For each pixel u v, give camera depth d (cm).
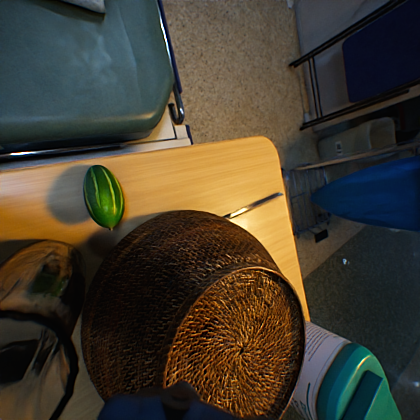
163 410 8.4
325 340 36.5
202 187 37.4
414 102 198.7
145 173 32.8
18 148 49.6
